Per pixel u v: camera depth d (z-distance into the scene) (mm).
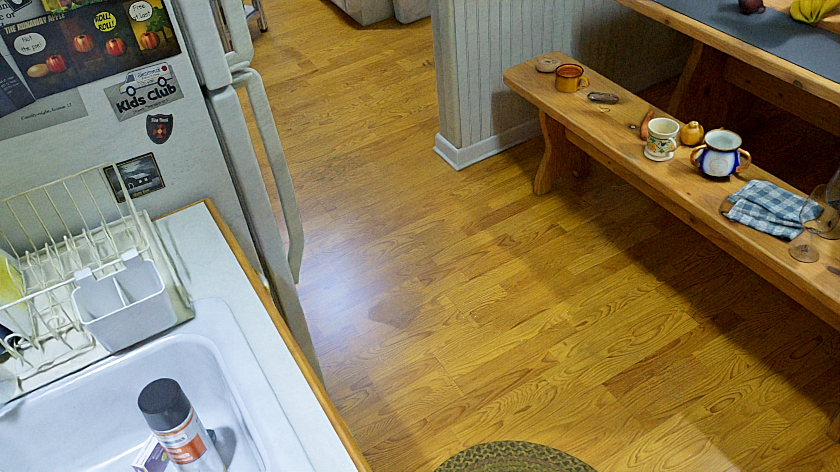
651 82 3269
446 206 2770
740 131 2925
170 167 1387
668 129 2141
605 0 2837
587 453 1938
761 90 2524
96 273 1271
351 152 3101
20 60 1140
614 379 2108
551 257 2510
